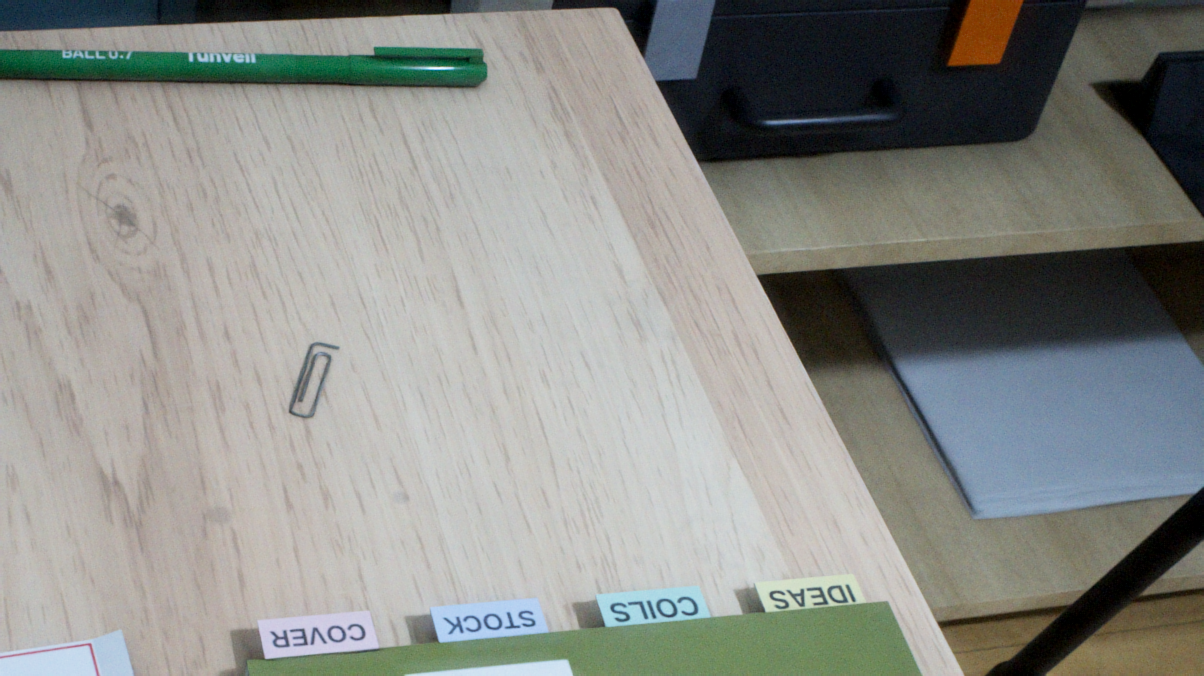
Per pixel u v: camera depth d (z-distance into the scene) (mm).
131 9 1180
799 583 578
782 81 1246
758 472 613
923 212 1278
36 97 683
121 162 667
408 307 640
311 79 703
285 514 578
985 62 1261
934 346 1716
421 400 614
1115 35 1438
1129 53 1425
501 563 576
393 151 689
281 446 594
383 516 582
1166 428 1689
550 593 571
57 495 571
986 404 1679
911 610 585
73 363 605
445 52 707
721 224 687
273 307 632
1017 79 1294
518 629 551
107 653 536
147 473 581
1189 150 1354
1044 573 1572
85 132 675
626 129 714
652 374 635
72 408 593
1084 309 1775
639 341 644
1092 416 1687
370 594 563
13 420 587
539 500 594
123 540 564
